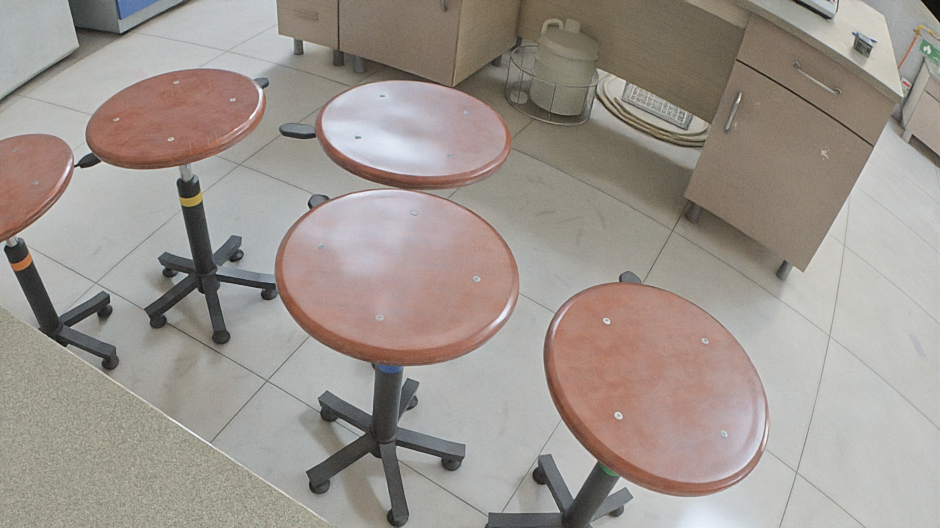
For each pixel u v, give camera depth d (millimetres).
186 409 1586
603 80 2250
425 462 1523
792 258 1669
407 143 1134
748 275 1795
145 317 1705
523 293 1727
